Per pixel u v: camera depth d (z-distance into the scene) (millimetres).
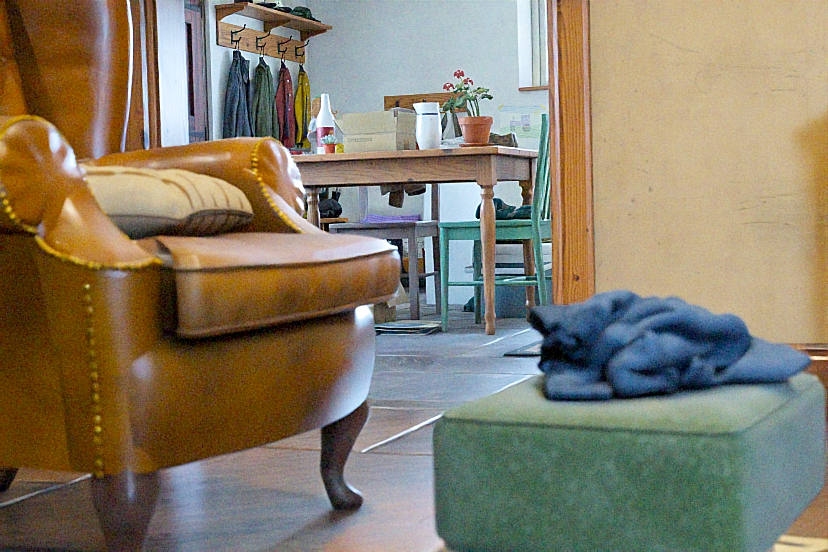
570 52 3105
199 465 2647
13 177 1588
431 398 3506
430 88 8831
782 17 2943
